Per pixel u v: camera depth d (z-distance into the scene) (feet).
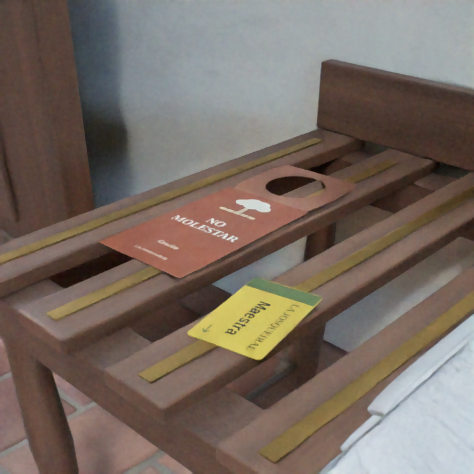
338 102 2.495
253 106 3.002
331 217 2.020
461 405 1.039
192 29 3.034
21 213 3.195
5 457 3.038
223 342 1.438
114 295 1.605
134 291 1.621
